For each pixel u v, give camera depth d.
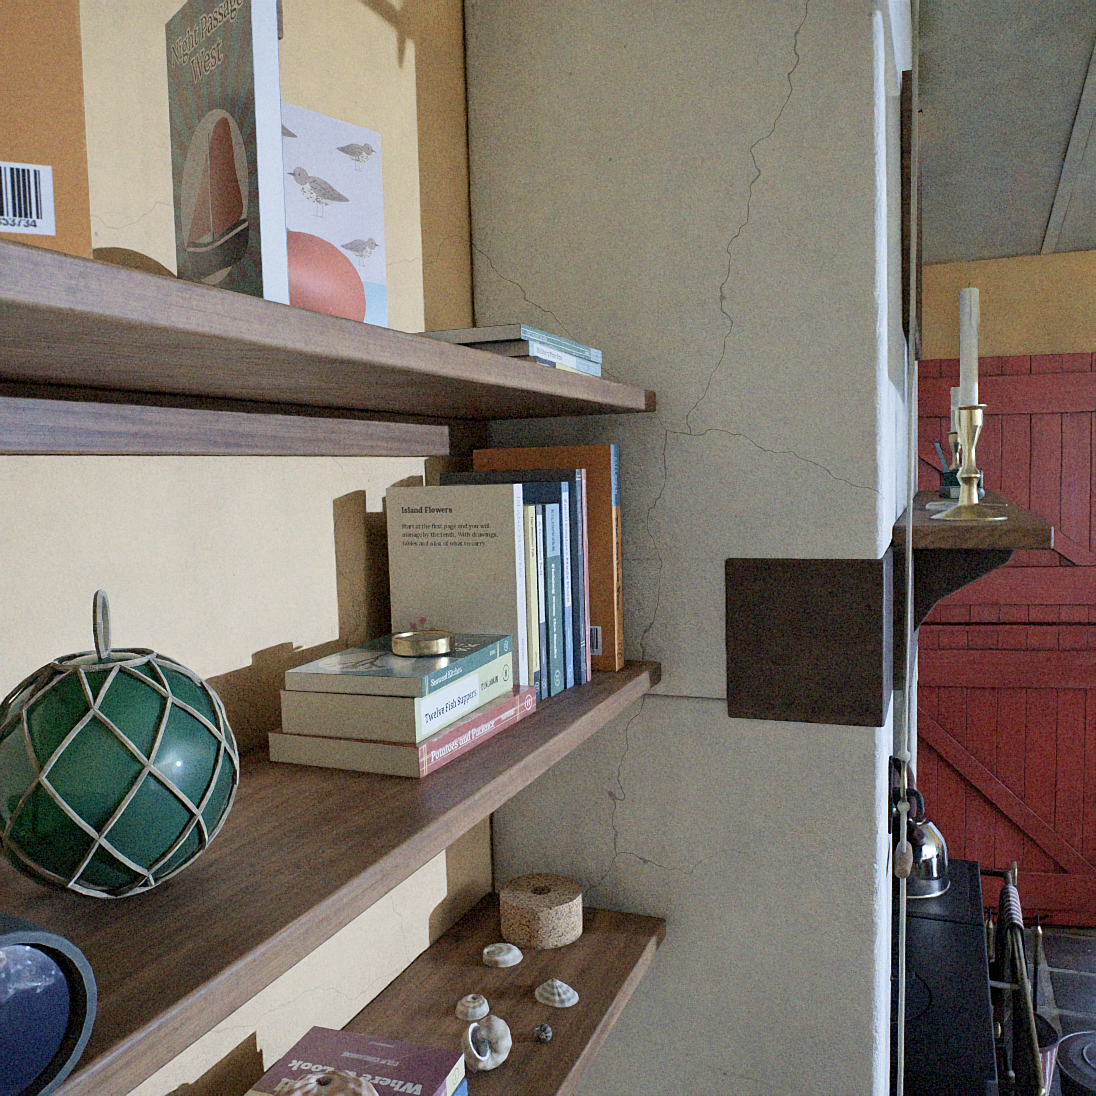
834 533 0.975
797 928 1.024
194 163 0.520
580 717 0.817
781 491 0.991
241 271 0.486
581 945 1.011
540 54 1.046
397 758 0.669
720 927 1.056
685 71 0.990
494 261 1.088
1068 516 3.189
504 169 1.074
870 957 0.997
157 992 0.391
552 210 1.057
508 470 1.024
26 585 0.567
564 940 1.011
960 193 2.769
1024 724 3.275
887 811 1.053
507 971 0.961
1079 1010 2.799
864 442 0.956
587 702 0.868
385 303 0.792
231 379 0.567
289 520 0.799
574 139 1.040
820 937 1.015
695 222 1.000
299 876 0.504
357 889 0.500
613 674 0.984
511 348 0.778
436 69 1.026
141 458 0.650
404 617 0.889
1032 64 2.111
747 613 1.011
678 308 1.014
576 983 0.935
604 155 1.030
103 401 0.594
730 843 1.043
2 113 0.352
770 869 1.029
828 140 0.944
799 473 0.982
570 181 1.046
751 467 1.000
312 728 0.699
